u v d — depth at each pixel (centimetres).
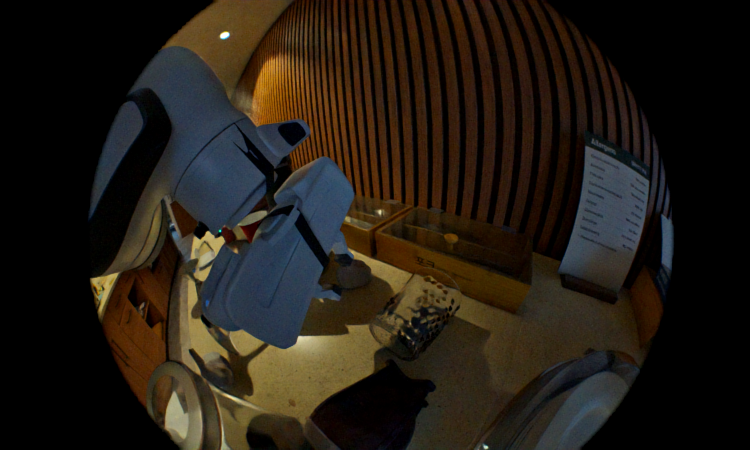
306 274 15.6
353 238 39.6
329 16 30.4
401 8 21.2
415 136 44.4
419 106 37.7
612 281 15.7
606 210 15.6
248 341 20.9
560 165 23.3
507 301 22.3
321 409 9.4
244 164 8.8
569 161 22.1
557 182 25.3
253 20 29.5
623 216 12.3
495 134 30.4
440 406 13.5
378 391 11.4
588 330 13.9
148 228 5.4
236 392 13.0
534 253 34.3
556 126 20.7
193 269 25.2
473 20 15.3
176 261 191.4
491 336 20.2
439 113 35.8
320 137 66.7
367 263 37.3
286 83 63.3
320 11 30.1
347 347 21.5
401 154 49.3
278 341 11.7
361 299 29.1
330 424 7.7
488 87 25.3
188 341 83.1
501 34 14.5
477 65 24.3
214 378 11.6
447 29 20.6
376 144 52.2
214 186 7.7
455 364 17.9
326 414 8.7
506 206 36.1
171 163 5.2
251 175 9.3
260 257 11.8
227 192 8.4
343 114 53.4
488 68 22.5
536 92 19.7
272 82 70.1
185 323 98.5
